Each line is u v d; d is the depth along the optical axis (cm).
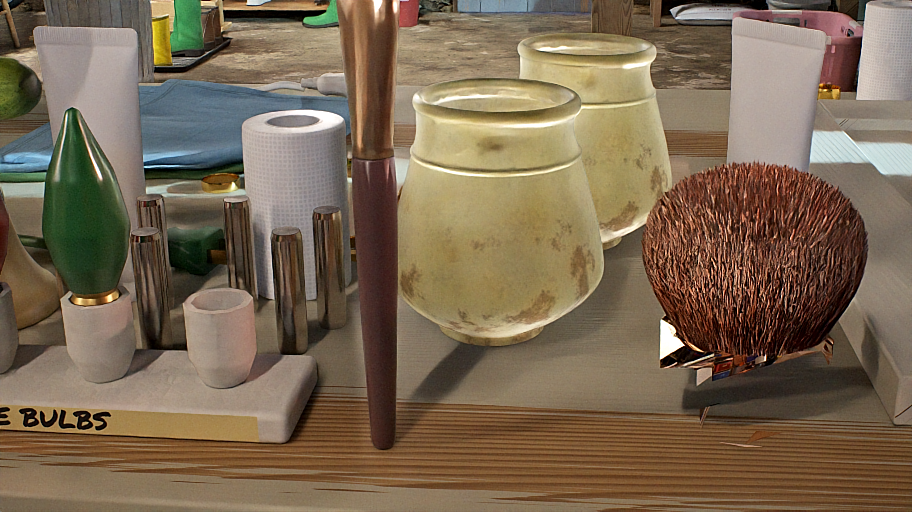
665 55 547.1
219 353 39.3
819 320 35.0
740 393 42.0
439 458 38.0
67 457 38.2
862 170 61.7
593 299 50.4
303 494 36.0
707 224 34.9
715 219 34.8
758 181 35.8
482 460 37.8
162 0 620.1
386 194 35.2
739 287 34.2
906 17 78.0
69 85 47.8
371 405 37.9
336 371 44.1
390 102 34.3
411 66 528.5
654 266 36.4
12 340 41.2
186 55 554.3
